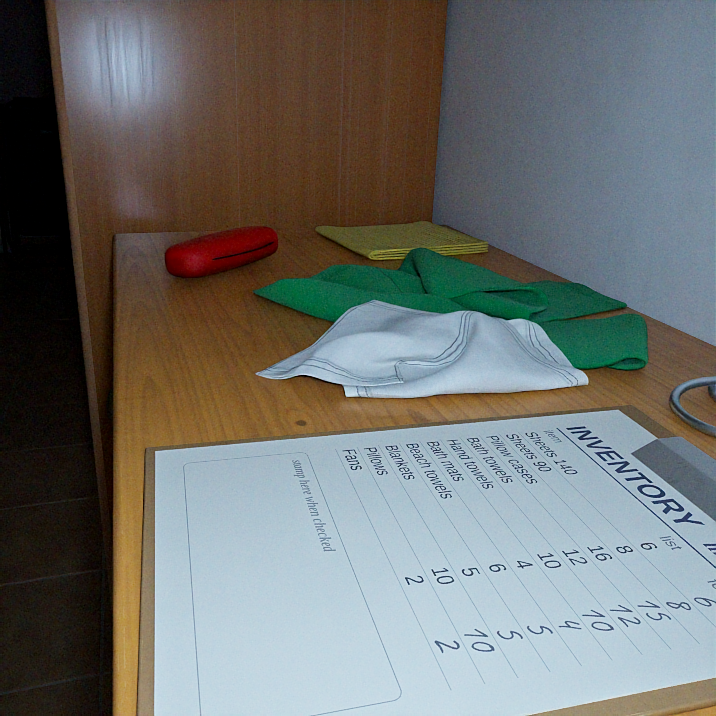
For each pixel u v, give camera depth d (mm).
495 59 958
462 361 490
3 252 4586
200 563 309
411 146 1113
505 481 382
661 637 276
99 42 937
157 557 312
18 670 1402
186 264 734
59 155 4380
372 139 1091
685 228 656
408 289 708
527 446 420
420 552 321
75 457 2187
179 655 260
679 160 657
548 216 867
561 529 342
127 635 275
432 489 372
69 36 924
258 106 1024
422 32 1057
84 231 1013
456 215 1107
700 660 265
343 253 900
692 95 636
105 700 1342
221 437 428
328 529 336
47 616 1544
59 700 1338
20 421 2401
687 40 636
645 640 274
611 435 437
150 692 245
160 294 705
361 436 425
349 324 600
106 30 934
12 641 1473
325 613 283
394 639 271
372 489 370
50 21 915
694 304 653
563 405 488
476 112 1020
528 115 892
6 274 4133
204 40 973
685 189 652
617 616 286
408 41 1055
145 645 265
